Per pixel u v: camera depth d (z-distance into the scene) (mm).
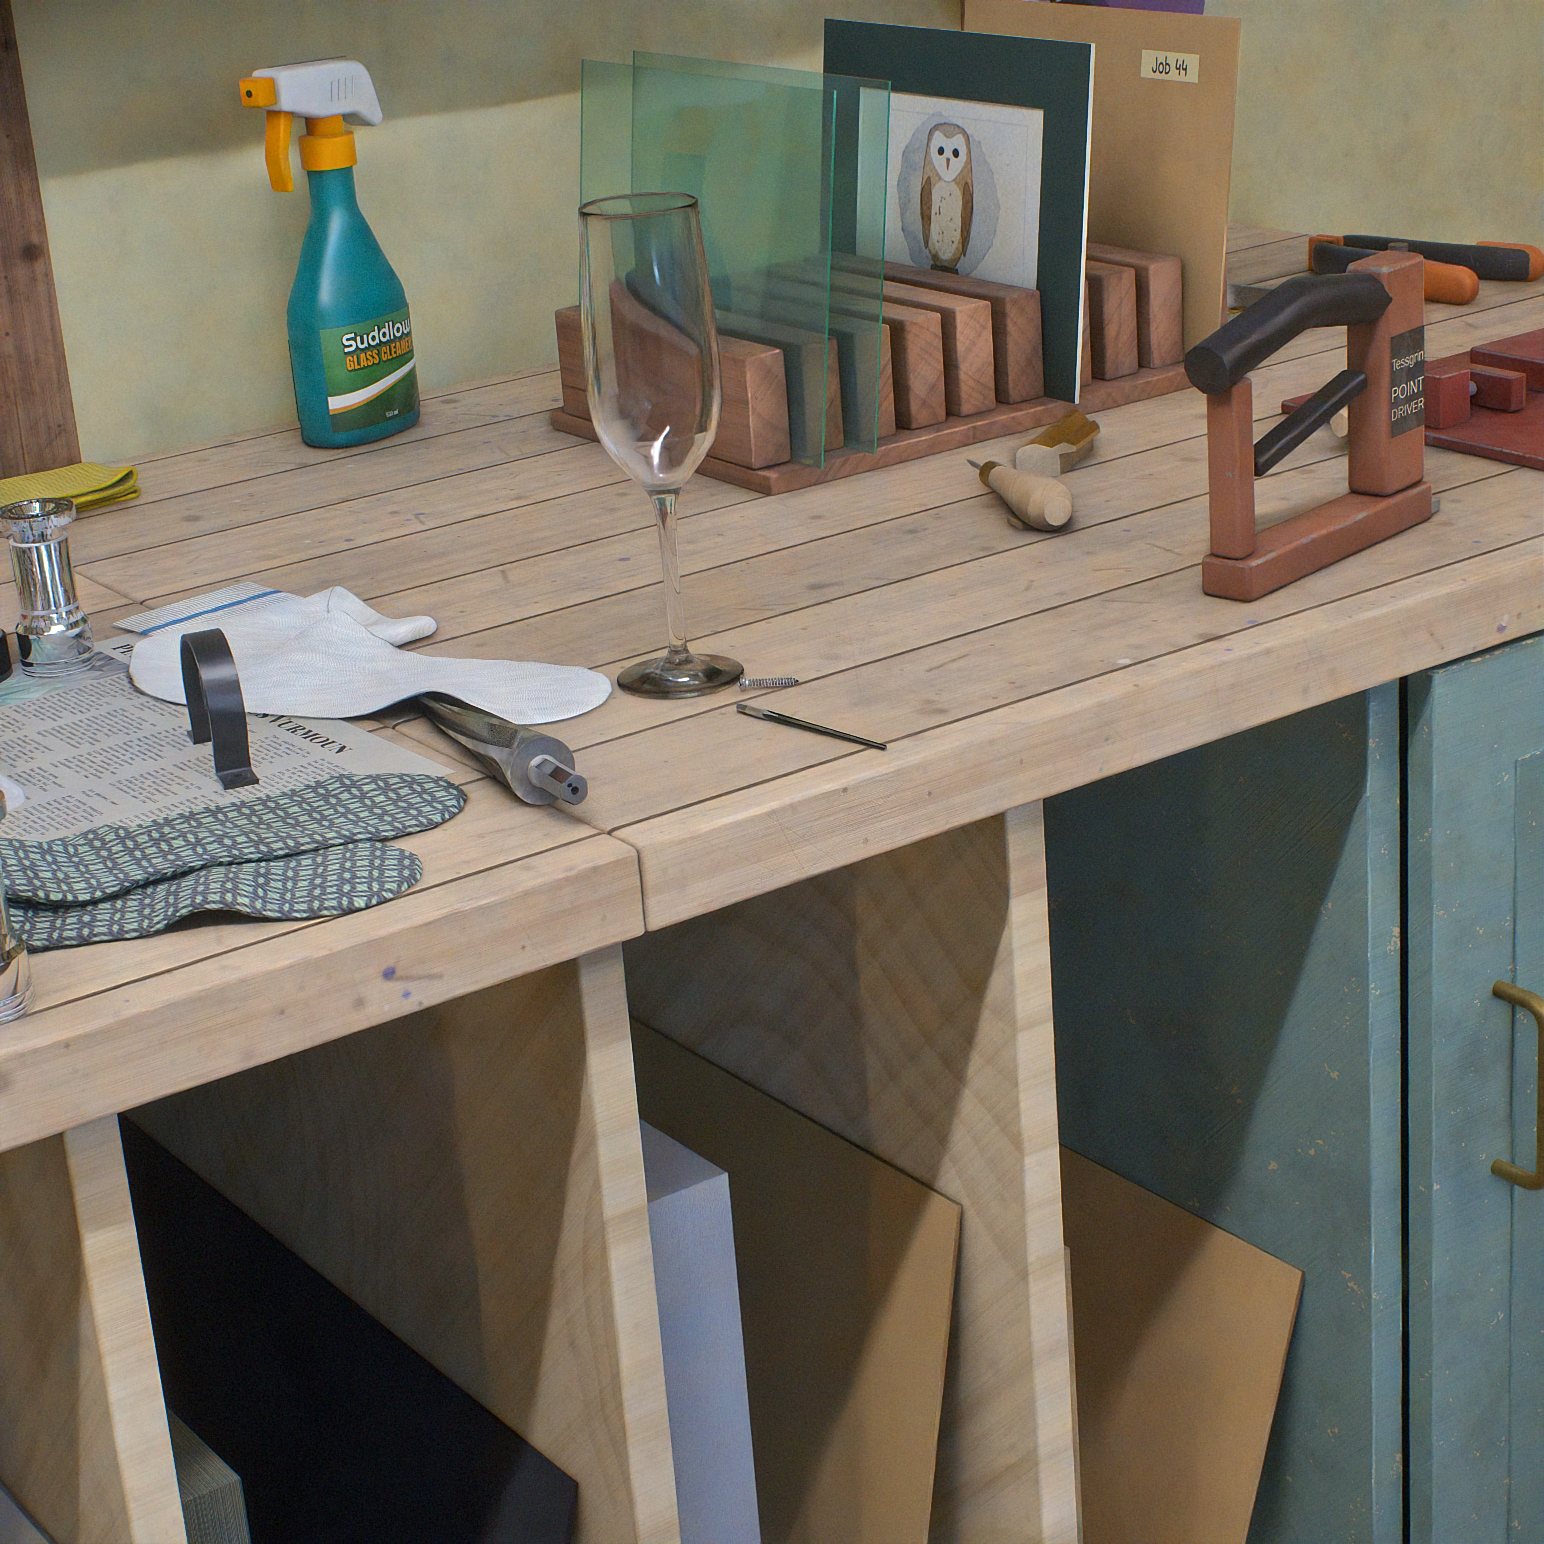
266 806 1279
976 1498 1525
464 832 1247
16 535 1460
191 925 1177
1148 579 1494
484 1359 1423
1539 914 1549
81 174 1853
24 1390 1259
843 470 1708
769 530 1624
